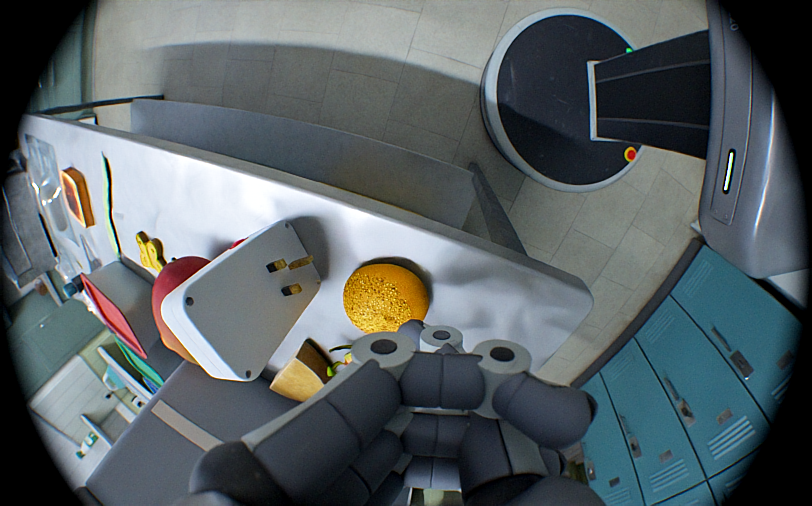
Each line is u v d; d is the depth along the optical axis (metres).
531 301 0.211
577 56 0.524
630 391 0.963
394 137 0.996
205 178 0.210
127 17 0.735
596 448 0.985
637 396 0.905
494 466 0.063
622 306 1.157
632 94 0.394
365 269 0.205
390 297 0.194
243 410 0.310
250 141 0.873
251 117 0.824
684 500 0.395
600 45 0.487
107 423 1.118
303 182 0.212
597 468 0.901
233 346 0.134
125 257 0.321
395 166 0.840
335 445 0.052
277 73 0.918
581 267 1.105
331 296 0.248
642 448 0.725
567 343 1.343
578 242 1.052
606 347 1.311
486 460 0.066
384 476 0.073
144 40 0.832
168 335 0.191
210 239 0.247
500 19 0.692
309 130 0.823
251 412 0.312
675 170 0.775
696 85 0.215
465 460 0.072
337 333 0.274
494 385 0.074
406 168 0.837
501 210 0.467
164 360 0.515
